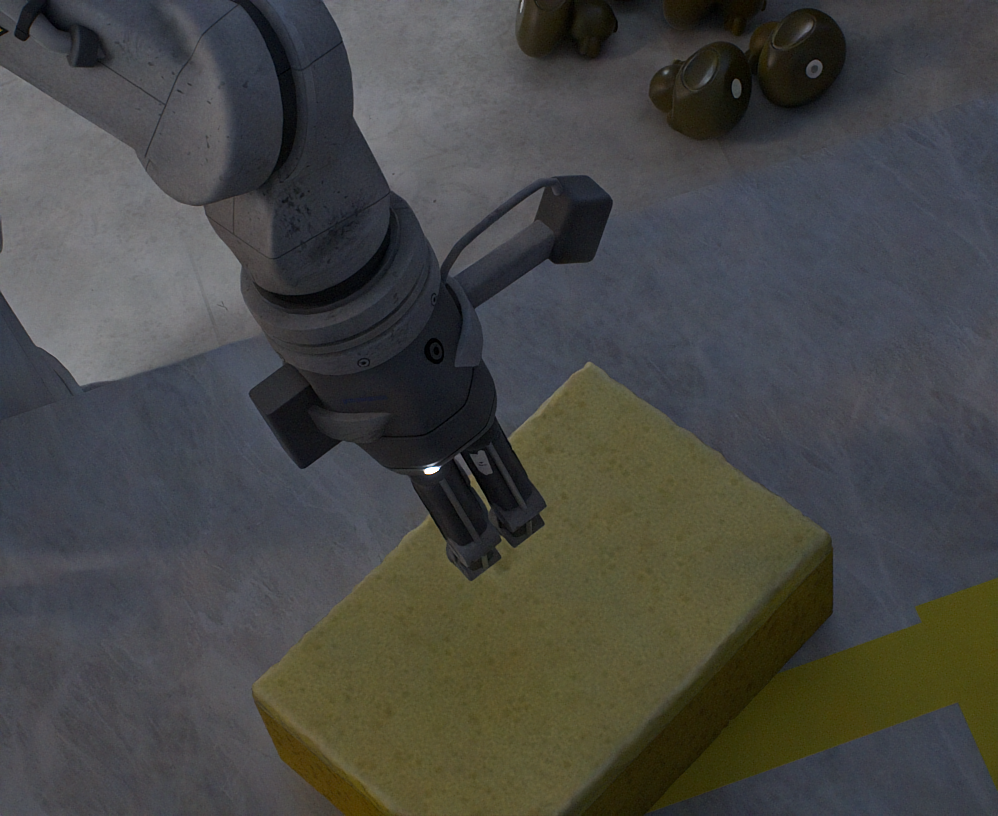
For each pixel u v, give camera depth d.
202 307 2.062
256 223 0.728
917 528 0.993
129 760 0.978
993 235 1.065
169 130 0.697
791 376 1.039
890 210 1.078
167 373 1.077
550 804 0.876
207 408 1.064
